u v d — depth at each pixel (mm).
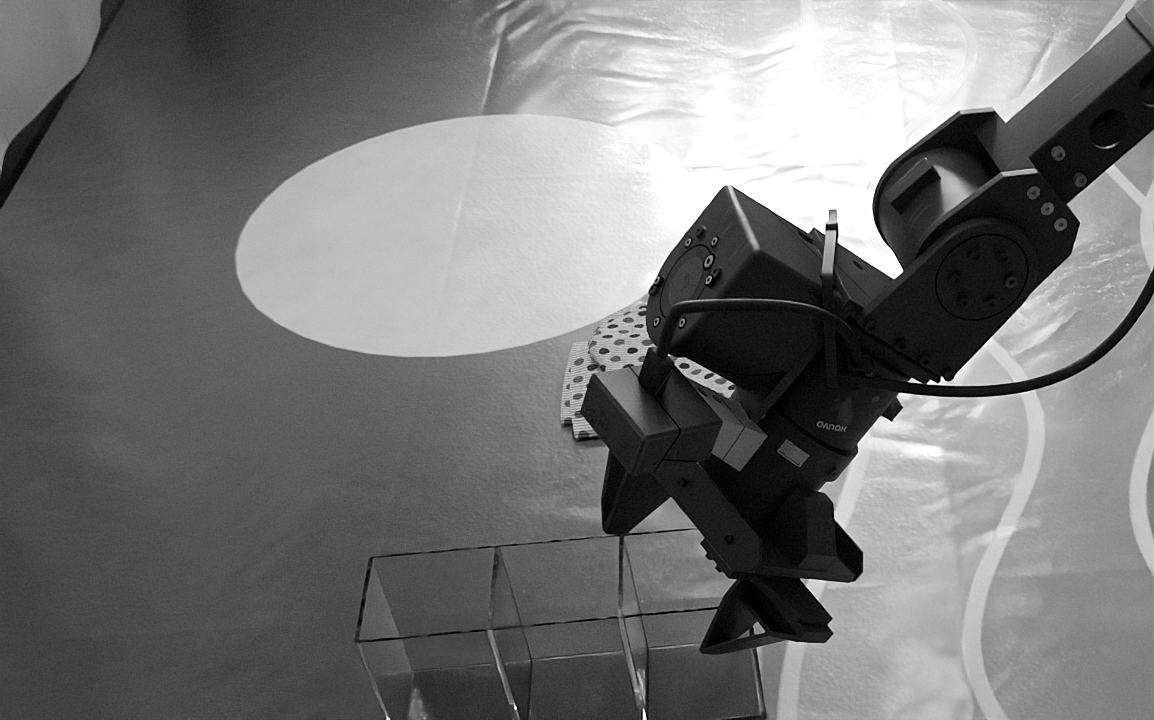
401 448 1023
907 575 950
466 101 1326
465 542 964
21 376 1068
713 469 782
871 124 1309
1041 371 1087
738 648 812
